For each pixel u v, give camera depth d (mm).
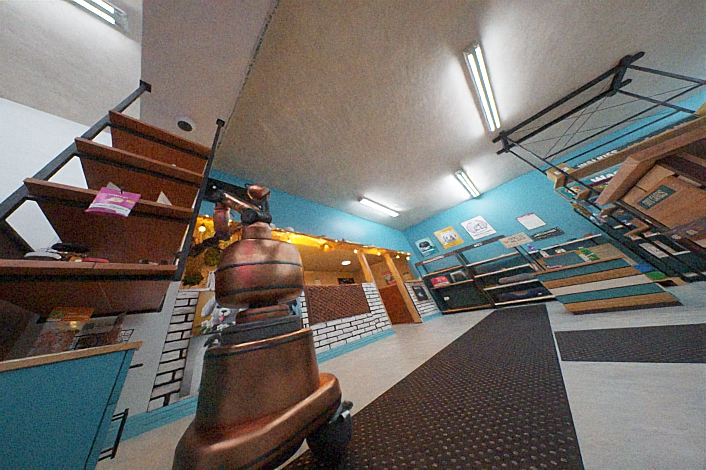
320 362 1929
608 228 3296
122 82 1663
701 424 477
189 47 1201
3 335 892
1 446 409
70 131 1795
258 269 755
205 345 1451
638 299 1653
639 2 1788
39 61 1466
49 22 1310
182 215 900
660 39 2130
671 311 1423
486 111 2523
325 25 1560
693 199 608
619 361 849
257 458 415
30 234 1257
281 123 2249
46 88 1612
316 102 2101
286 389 547
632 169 656
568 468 430
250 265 757
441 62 1956
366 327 2654
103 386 529
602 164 2347
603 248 3261
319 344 2064
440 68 2006
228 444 416
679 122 2049
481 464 481
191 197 1195
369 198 4109
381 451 587
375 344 2360
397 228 6030
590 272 1873
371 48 1751
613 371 784
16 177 1379
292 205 3314
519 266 3527
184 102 1469
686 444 435
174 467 416
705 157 664
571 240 3437
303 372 608
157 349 1299
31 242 1239
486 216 4655
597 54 2159
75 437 463
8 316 883
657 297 1593
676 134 2028
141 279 688
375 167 3239
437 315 4187
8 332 919
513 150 3472
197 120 1604
